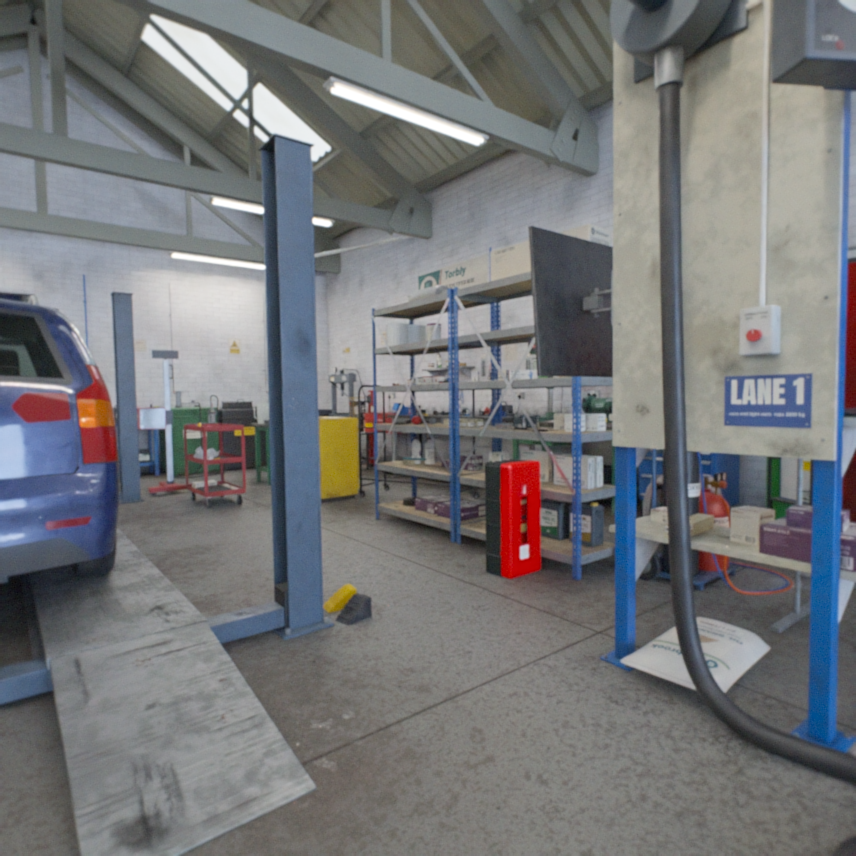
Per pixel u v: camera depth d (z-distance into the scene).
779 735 1.688
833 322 1.659
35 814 1.502
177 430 8.370
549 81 5.314
